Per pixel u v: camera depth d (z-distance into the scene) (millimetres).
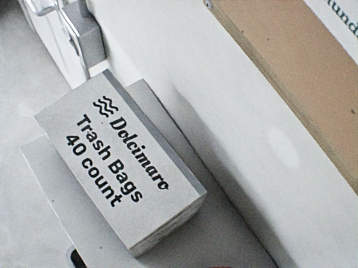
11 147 2011
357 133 247
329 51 231
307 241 451
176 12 432
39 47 2216
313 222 411
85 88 539
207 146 592
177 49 489
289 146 372
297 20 241
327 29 222
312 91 267
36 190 1942
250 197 545
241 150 483
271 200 483
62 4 927
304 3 227
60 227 1887
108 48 820
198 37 418
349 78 228
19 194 1931
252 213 574
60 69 2125
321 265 451
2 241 1848
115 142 515
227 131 490
